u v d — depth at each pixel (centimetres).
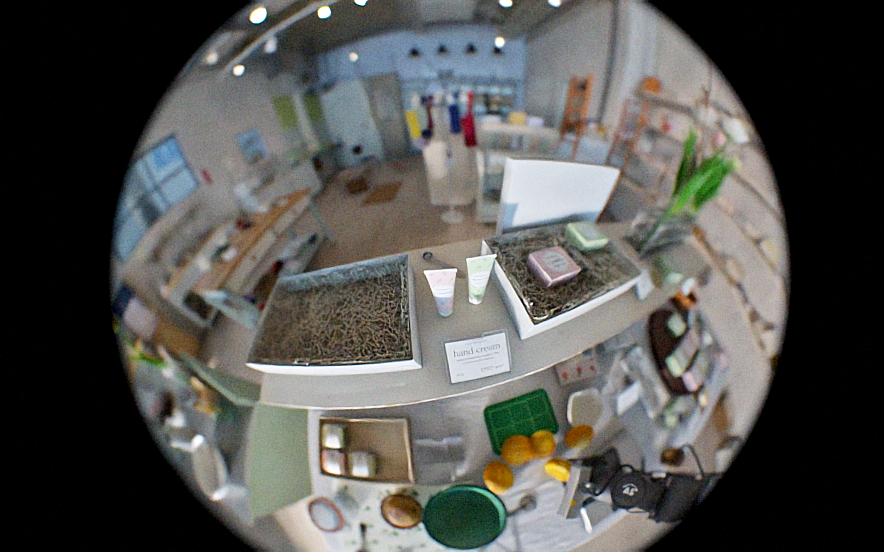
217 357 95.3
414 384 25.6
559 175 31.7
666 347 35.4
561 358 26.5
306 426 45.9
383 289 35.4
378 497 21.9
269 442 27.6
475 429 33.8
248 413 25.8
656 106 84.0
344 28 138.0
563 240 38.7
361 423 33.9
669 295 31.1
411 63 275.7
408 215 230.0
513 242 39.9
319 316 30.6
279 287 33.6
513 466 26.9
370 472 24.4
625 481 8.1
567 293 31.6
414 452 30.4
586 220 45.0
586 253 35.5
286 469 27.6
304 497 26.2
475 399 38.6
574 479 13.3
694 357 27.9
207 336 108.6
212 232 122.1
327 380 25.3
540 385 39.2
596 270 32.7
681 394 24.2
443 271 25.0
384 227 215.0
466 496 22.2
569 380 37.8
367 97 303.7
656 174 127.7
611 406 31.5
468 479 25.8
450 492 22.2
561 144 150.1
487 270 28.3
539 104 283.6
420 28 180.8
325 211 269.5
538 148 155.3
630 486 7.0
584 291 29.4
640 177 154.7
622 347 41.6
